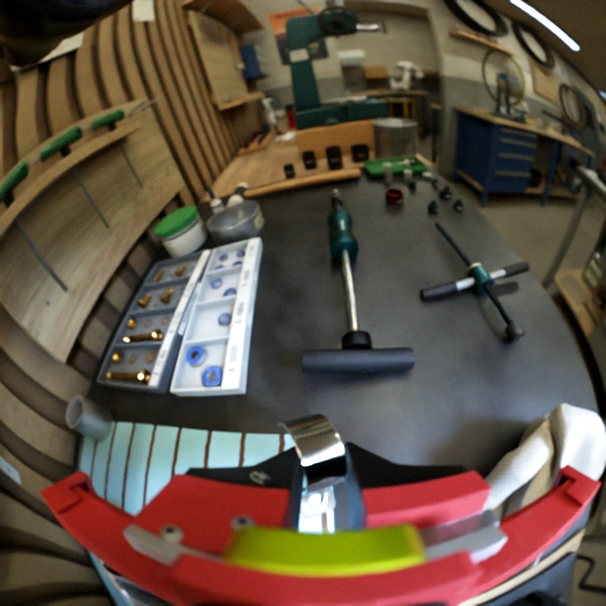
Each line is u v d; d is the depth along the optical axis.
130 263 0.397
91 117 0.220
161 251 0.468
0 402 0.078
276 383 0.226
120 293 0.365
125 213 0.346
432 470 0.063
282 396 0.216
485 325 0.217
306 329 0.262
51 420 0.181
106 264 0.303
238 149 1.070
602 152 1.128
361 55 2.676
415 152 0.563
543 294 0.219
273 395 0.219
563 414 0.087
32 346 0.173
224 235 0.385
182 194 0.592
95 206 0.254
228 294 0.321
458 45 1.112
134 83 0.331
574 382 0.143
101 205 0.289
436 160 2.771
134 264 0.408
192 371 0.249
